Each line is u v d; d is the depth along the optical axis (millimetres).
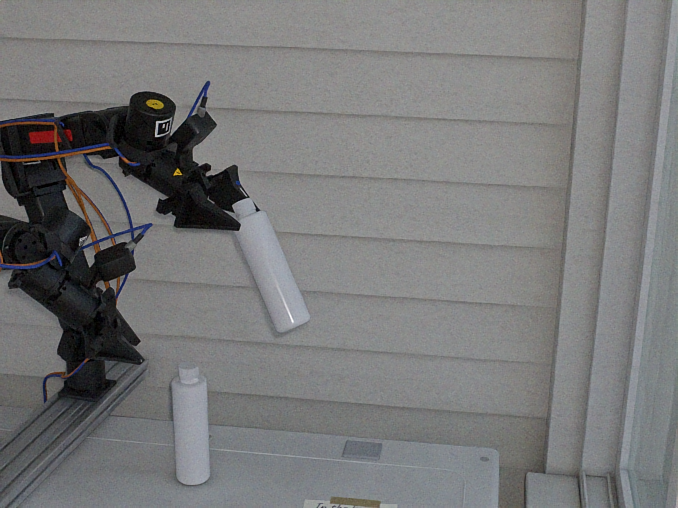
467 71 1717
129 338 1570
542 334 1844
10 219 1400
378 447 1727
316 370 1929
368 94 1748
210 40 1752
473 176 1765
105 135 1550
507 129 1740
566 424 1806
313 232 1836
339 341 1898
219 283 1893
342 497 1604
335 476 1656
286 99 1768
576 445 1816
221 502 1588
